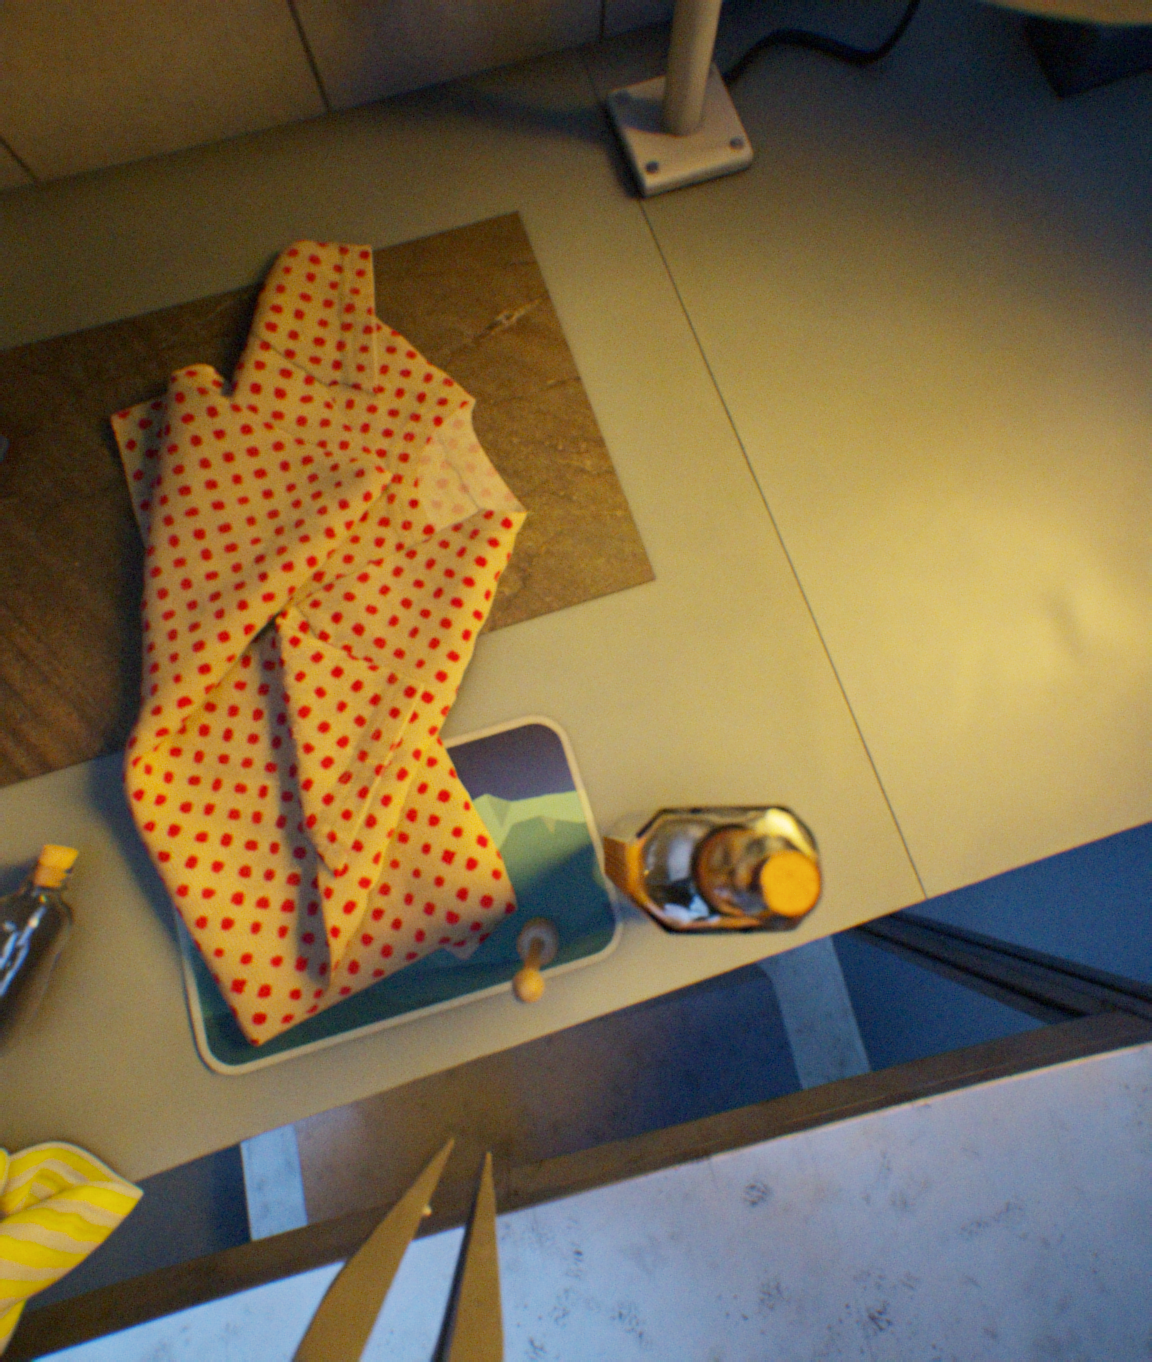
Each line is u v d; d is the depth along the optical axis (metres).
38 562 0.398
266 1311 0.369
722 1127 0.414
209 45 0.409
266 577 0.371
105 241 0.442
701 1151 0.390
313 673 0.367
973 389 0.421
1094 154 0.452
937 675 0.387
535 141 0.456
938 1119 0.385
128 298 0.434
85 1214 0.325
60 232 0.443
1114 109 0.458
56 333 0.429
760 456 0.413
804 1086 1.035
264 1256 0.401
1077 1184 0.379
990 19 0.472
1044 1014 0.524
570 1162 0.417
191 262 0.439
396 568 0.389
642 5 0.461
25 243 0.441
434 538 0.392
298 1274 0.372
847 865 0.368
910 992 1.200
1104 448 0.413
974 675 0.387
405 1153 0.928
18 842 0.371
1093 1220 0.376
